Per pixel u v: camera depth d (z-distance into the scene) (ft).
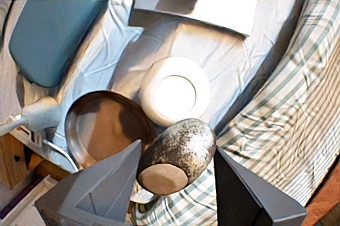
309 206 0.829
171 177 0.275
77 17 0.540
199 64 0.752
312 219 0.906
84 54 0.744
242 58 0.730
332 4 0.292
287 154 0.664
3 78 0.771
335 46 0.367
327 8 0.313
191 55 0.739
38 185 2.859
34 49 0.560
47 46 0.563
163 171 0.279
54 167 3.301
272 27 0.654
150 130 0.832
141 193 1.039
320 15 0.344
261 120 0.537
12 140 1.405
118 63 0.761
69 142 0.826
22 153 1.673
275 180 0.737
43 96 0.804
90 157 0.921
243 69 0.749
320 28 0.348
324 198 0.823
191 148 0.277
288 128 0.586
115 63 0.761
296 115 0.550
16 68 0.752
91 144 0.896
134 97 0.816
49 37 0.548
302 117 0.574
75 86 0.801
